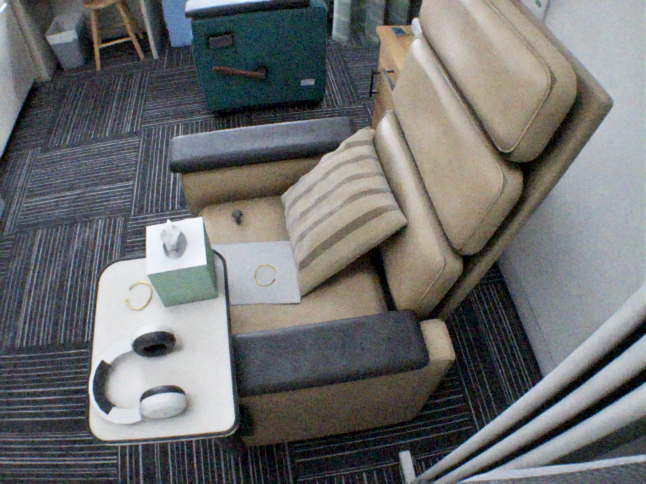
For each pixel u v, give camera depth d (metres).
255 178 1.387
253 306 1.187
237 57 2.103
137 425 0.786
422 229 0.996
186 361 0.865
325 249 1.135
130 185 2.136
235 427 0.790
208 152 1.301
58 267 1.855
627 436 0.785
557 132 0.704
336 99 2.516
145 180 2.155
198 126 2.386
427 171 0.958
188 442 1.445
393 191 1.141
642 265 1.029
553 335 1.495
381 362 0.934
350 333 0.974
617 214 1.109
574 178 1.283
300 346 0.958
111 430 0.777
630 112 0.994
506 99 0.679
